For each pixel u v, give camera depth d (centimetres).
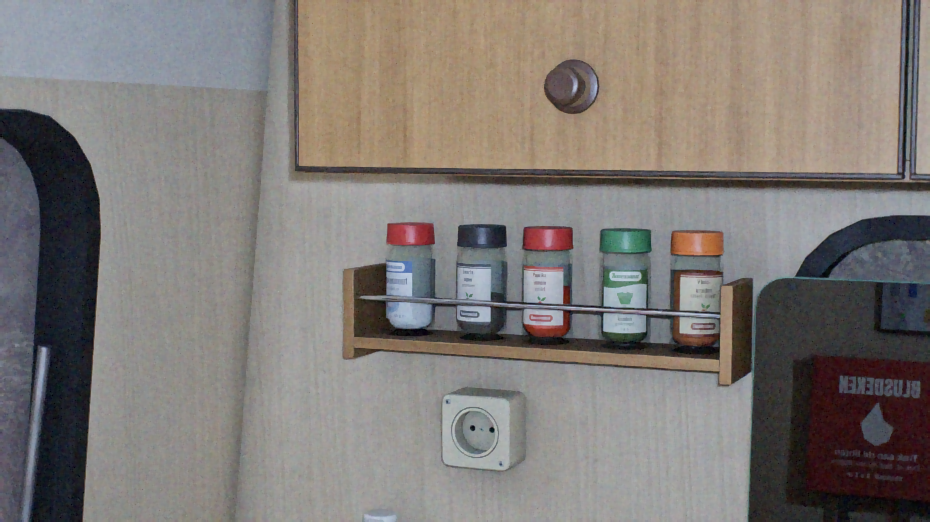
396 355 139.8
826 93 94.5
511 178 133.9
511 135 103.3
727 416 127.6
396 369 139.9
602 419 132.1
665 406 129.7
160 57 126.6
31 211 375.7
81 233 120.2
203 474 141.8
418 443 139.6
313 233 142.4
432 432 138.9
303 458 144.7
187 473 139.2
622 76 99.8
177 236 132.5
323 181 141.6
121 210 124.4
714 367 119.7
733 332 119.4
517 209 133.9
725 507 128.3
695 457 129.0
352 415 142.2
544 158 102.4
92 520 126.5
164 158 129.1
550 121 102.0
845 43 93.8
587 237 131.4
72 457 122.4
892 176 93.2
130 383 128.9
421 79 105.7
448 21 104.5
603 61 100.2
